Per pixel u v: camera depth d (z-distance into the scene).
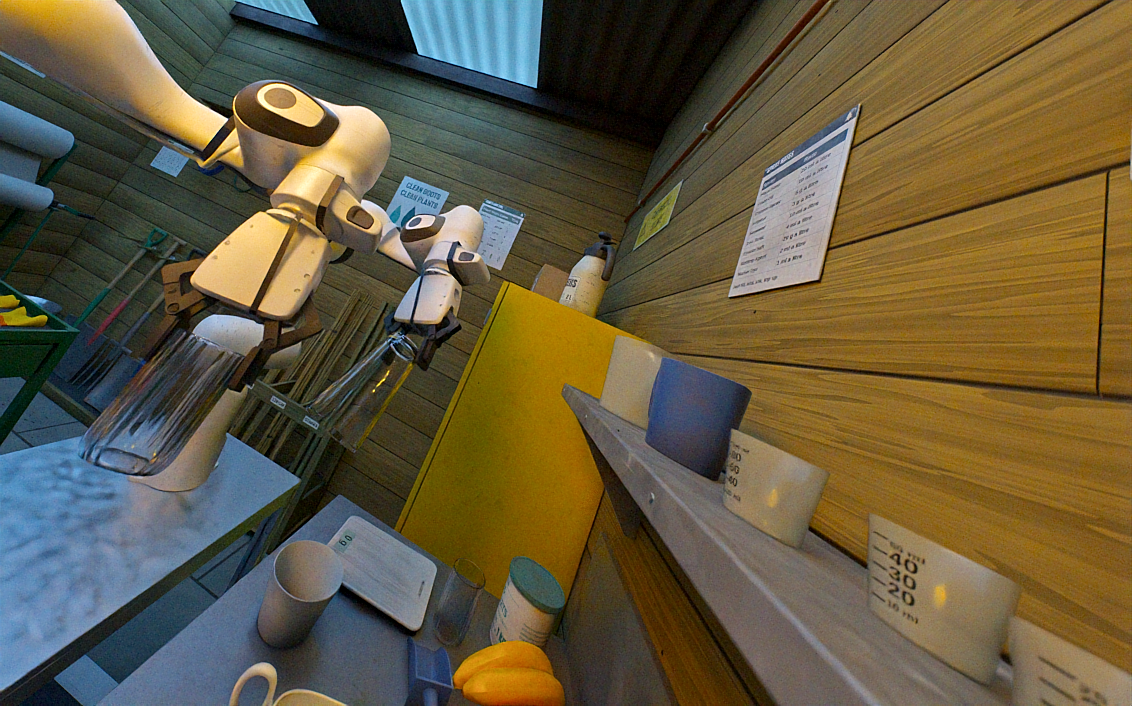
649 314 1.073
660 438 0.399
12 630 0.459
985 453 0.247
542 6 1.879
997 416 0.249
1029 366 0.244
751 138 0.862
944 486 0.261
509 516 0.868
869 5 0.604
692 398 0.390
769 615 0.139
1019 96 0.319
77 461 0.736
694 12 1.567
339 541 0.675
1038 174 0.282
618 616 0.565
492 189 2.325
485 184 2.341
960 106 0.370
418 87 2.635
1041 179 0.279
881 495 0.297
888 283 0.368
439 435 0.942
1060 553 0.201
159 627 1.167
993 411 0.252
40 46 0.336
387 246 0.866
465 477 0.904
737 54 1.293
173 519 0.707
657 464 0.315
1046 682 0.106
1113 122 0.252
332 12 2.669
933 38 0.441
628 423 0.555
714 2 1.480
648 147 2.274
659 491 0.251
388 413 2.010
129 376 2.073
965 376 0.276
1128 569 0.180
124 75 0.388
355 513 0.797
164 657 0.415
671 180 1.499
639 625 0.509
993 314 0.274
